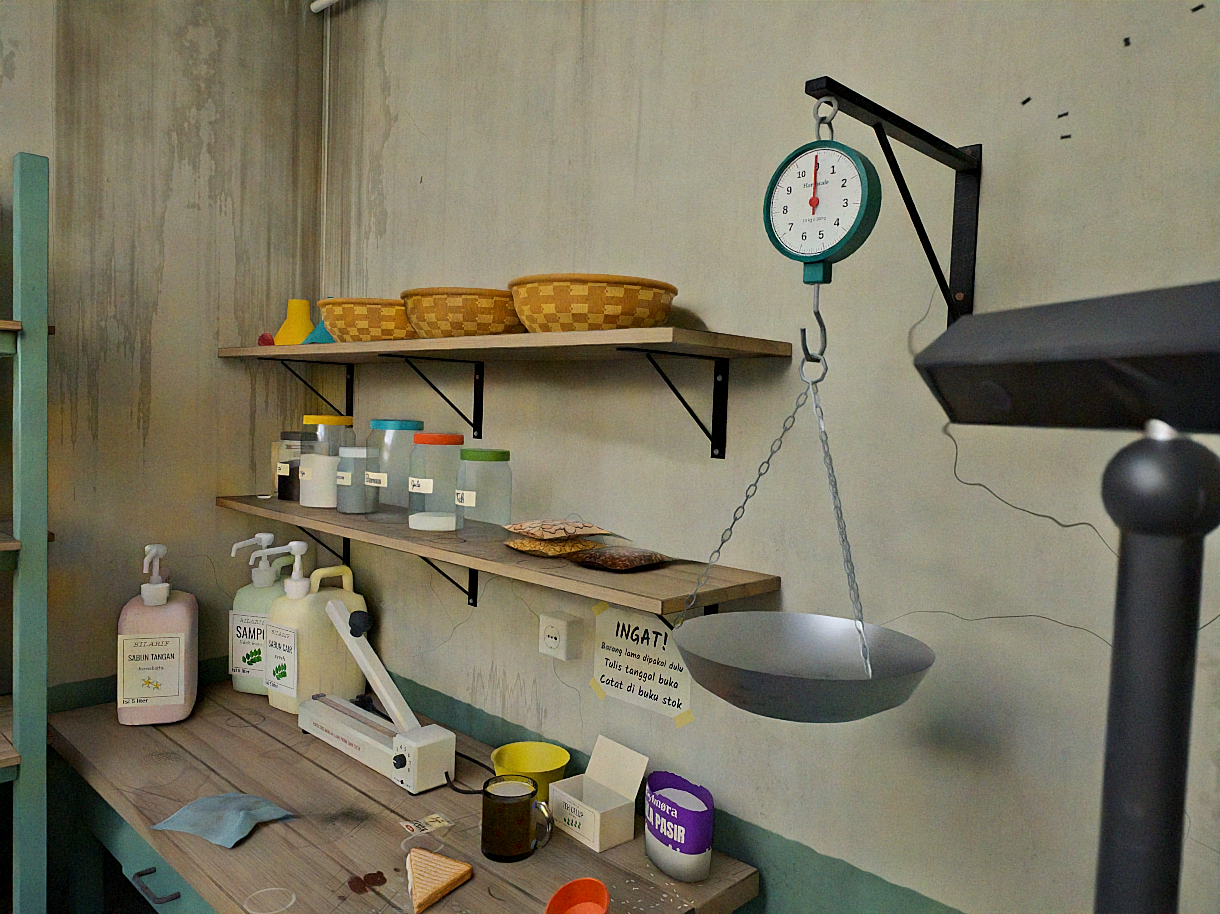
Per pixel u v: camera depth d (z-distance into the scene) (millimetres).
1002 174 1055
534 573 1253
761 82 1288
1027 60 1034
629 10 1464
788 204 865
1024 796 1048
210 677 2039
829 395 1218
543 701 1634
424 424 1885
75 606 1832
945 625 1111
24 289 1395
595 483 1534
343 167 2100
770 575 1279
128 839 1507
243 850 1283
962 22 1086
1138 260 958
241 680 1938
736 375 1325
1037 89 1027
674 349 1187
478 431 1747
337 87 2114
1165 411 214
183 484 1969
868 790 1186
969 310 1080
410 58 1902
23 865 1445
